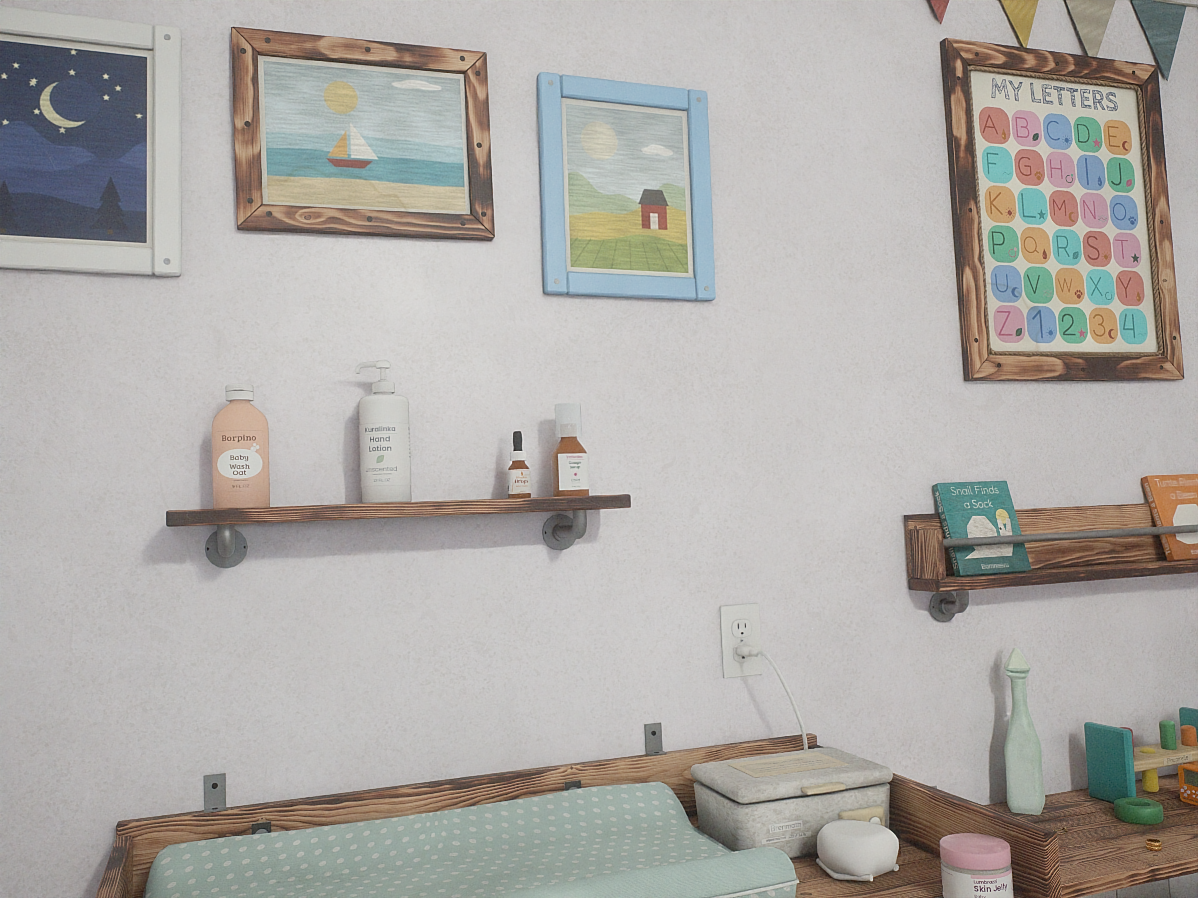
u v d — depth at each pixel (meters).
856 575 1.762
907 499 1.808
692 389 1.686
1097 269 1.982
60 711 1.346
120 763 1.364
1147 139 2.038
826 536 1.748
